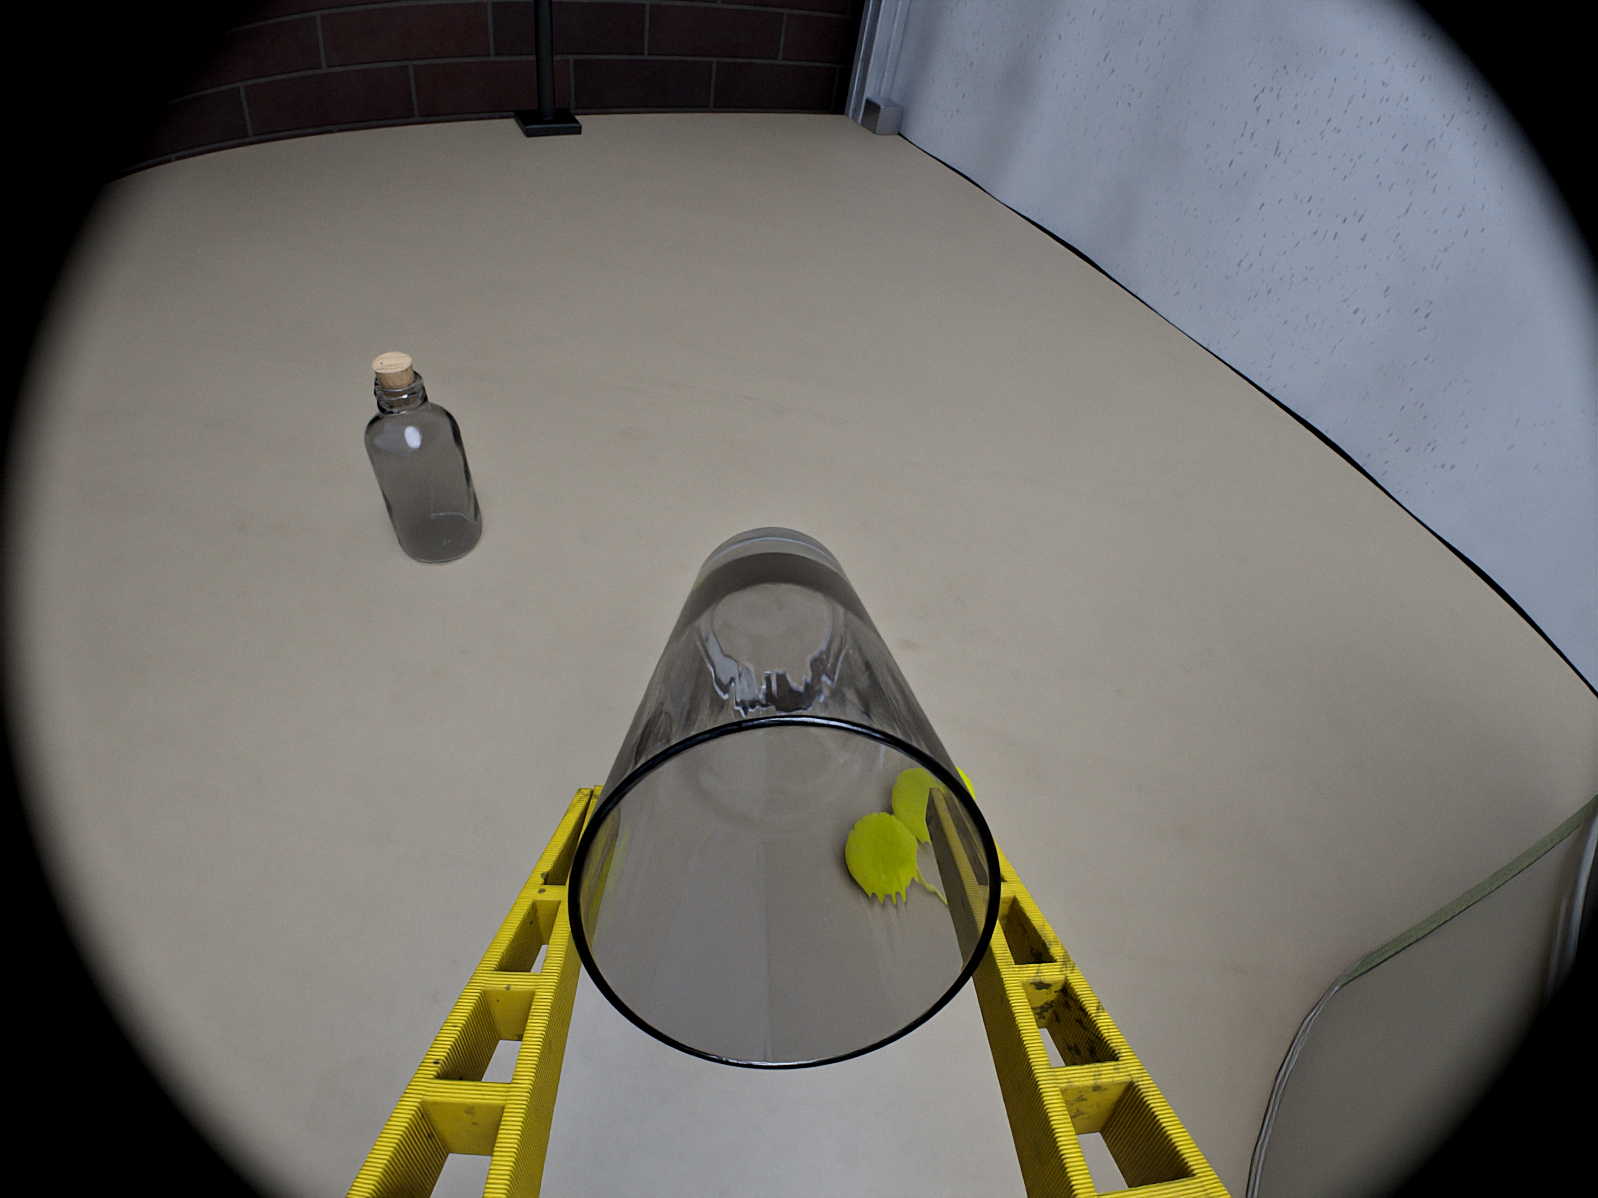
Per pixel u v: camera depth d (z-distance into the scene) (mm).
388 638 307
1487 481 474
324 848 245
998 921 81
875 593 373
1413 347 498
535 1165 59
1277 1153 213
